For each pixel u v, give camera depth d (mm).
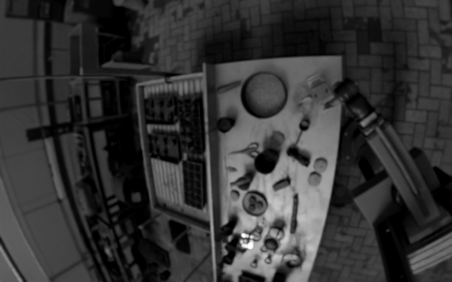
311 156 914
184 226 1903
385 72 1188
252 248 1235
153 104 1616
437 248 357
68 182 2704
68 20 2210
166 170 1722
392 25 1054
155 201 1905
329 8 1296
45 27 2054
